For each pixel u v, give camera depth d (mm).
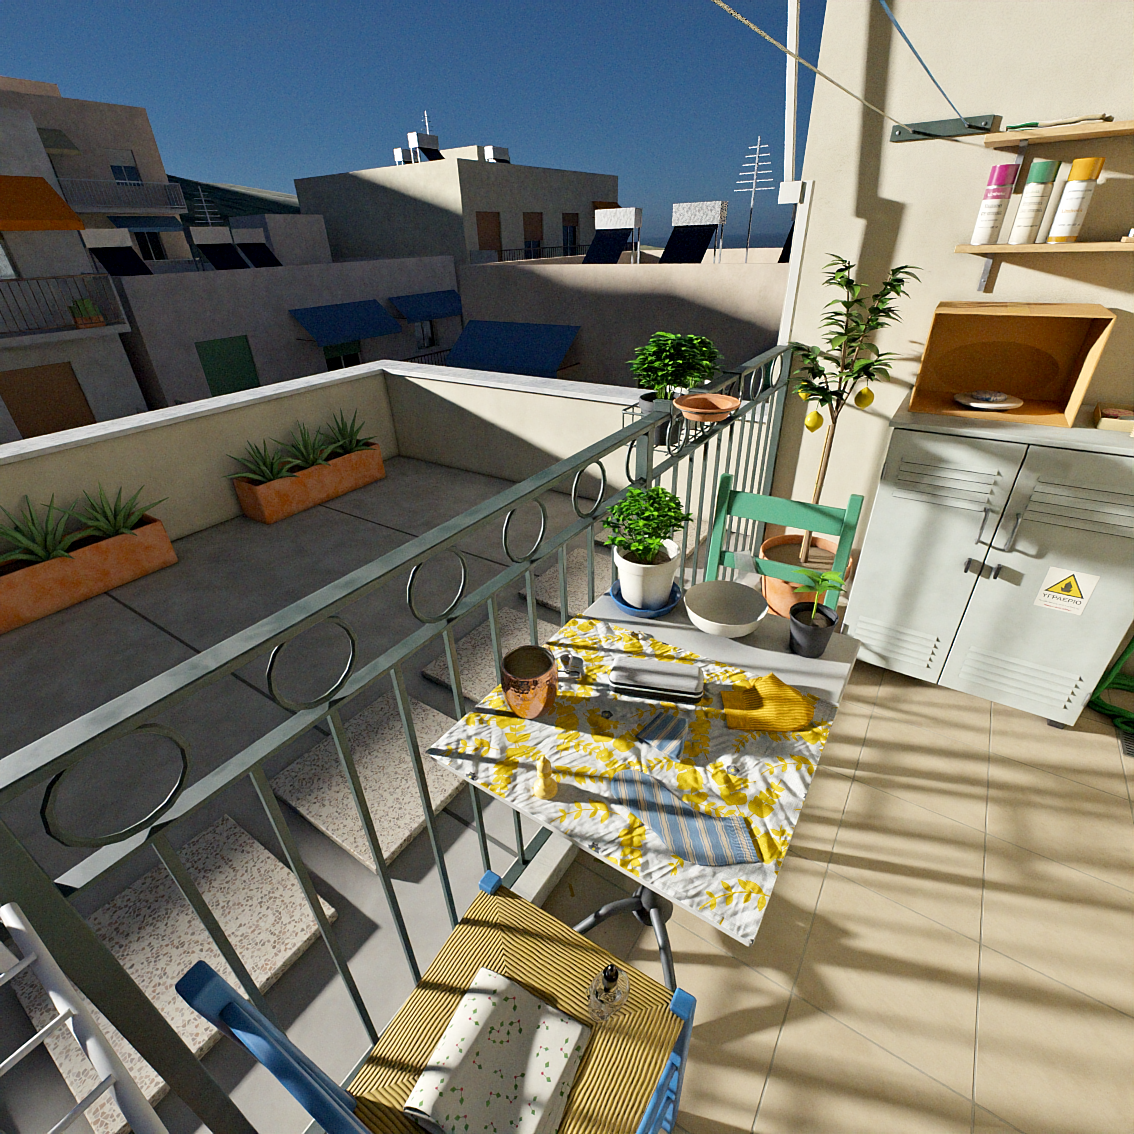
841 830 1556
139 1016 619
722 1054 1142
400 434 4303
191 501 3258
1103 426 1560
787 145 1830
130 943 1333
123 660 2306
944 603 1832
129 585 2822
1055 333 1731
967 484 1655
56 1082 1138
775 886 1430
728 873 721
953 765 1731
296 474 3439
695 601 1208
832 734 1851
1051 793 1636
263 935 1339
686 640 1136
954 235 1778
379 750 1816
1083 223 1616
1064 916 1347
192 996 499
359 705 2039
